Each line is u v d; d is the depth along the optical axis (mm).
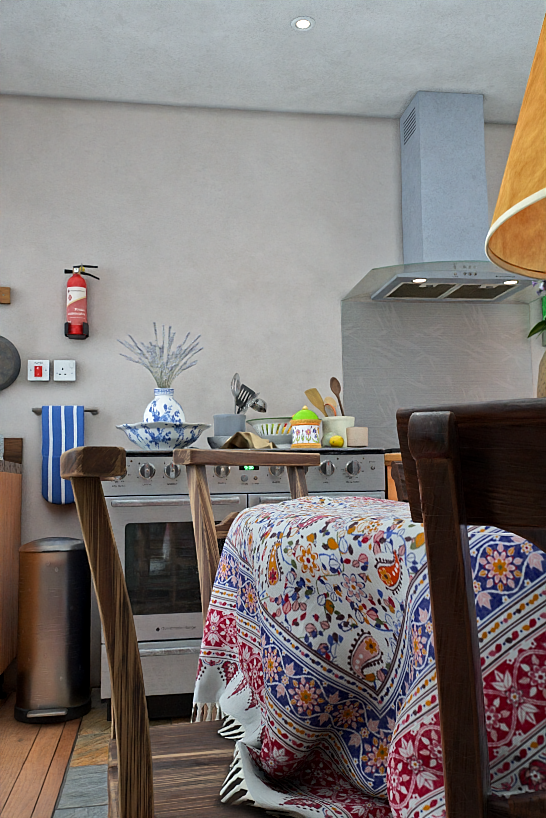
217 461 1544
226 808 838
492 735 685
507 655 689
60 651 2770
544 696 673
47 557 2789
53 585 2783
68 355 3348
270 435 3044
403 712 751
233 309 3479
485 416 601
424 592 742
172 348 3420
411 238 3515
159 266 3447
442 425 571
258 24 2931
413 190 3489
